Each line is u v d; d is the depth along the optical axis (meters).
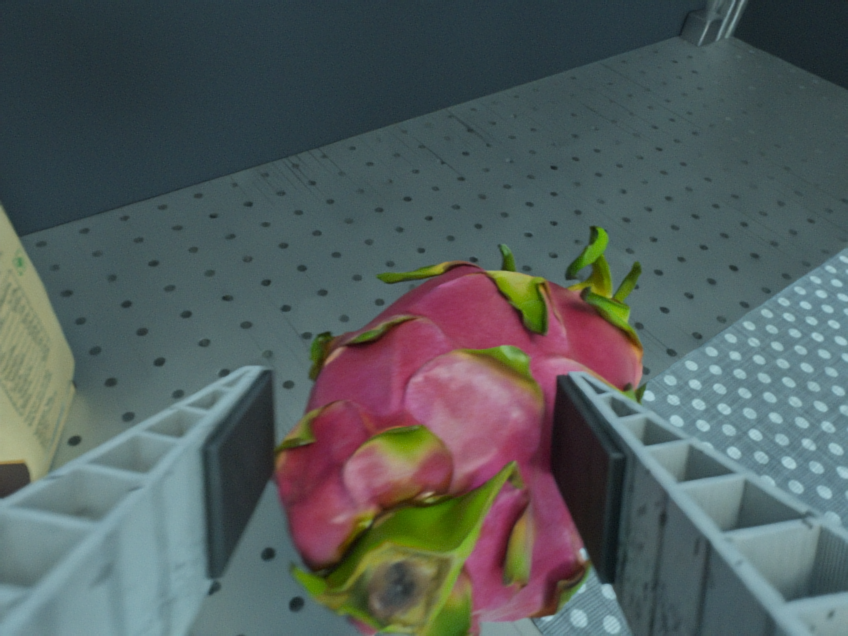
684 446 0.077
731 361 0.371
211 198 0.435
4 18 0.317
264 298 0.375
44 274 0.373
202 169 0.439
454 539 0.084
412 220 0.438
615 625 0.264
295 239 0.414
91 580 0.052
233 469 0.084
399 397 0.107
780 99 0.611
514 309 0.127
